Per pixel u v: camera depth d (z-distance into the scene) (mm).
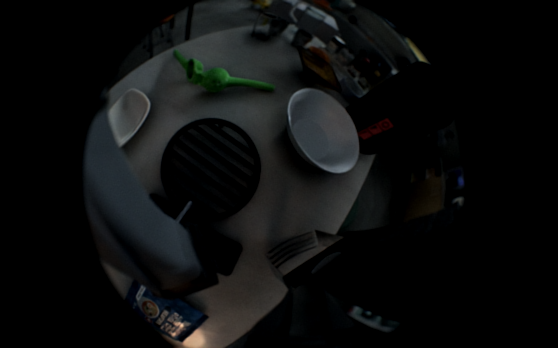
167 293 94
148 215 73
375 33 1249
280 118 356
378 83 1072
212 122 277
